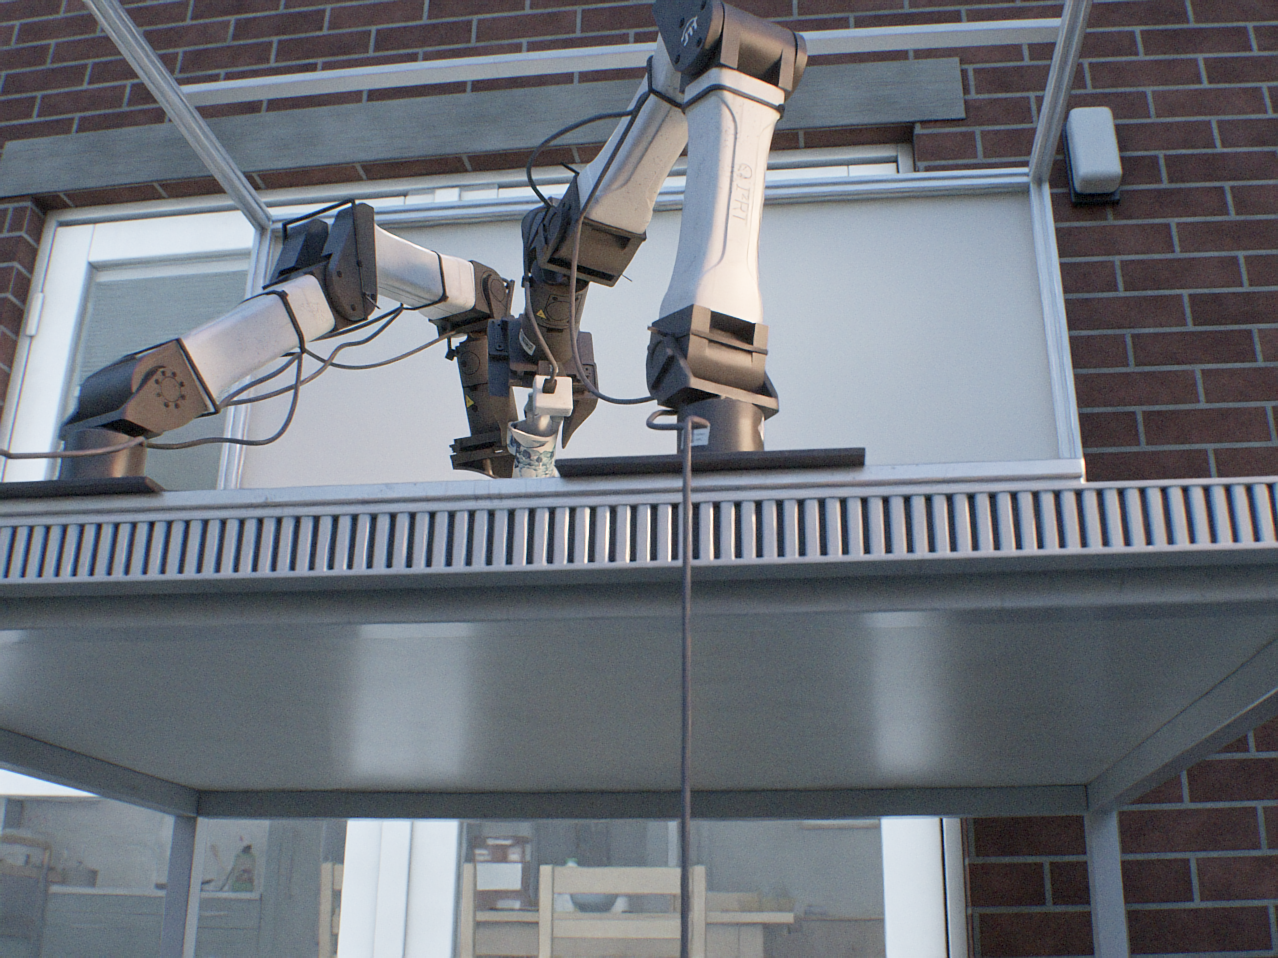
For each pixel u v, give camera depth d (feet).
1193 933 6.178
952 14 8.312
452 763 5.240
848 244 7.048
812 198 7.140
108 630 2.758
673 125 3.567
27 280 8.756
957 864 6.638
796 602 2.572
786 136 8.206
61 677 3.817
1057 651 3.368
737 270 3.115
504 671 3.633
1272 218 7.491
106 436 3.133
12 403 8.444
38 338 8.604
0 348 8.434
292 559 2.610
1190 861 6.300
